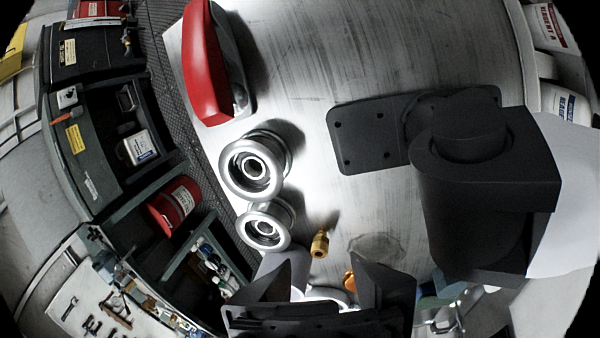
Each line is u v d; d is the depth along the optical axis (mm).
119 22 669
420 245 228
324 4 123
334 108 164
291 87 171
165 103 1200
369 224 228
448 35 105
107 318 694
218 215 1627
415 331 909
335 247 260
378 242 239
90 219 606
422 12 102
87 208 600
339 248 260
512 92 101
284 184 226
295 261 237
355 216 227
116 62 776
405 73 139
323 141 191
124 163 978
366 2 113
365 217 224
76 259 697
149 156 1135
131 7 765
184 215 1330
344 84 159
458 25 95
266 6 133
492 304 218
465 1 75
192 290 1730
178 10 816
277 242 232
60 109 430
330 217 235
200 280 1551
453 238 58
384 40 129
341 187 212
